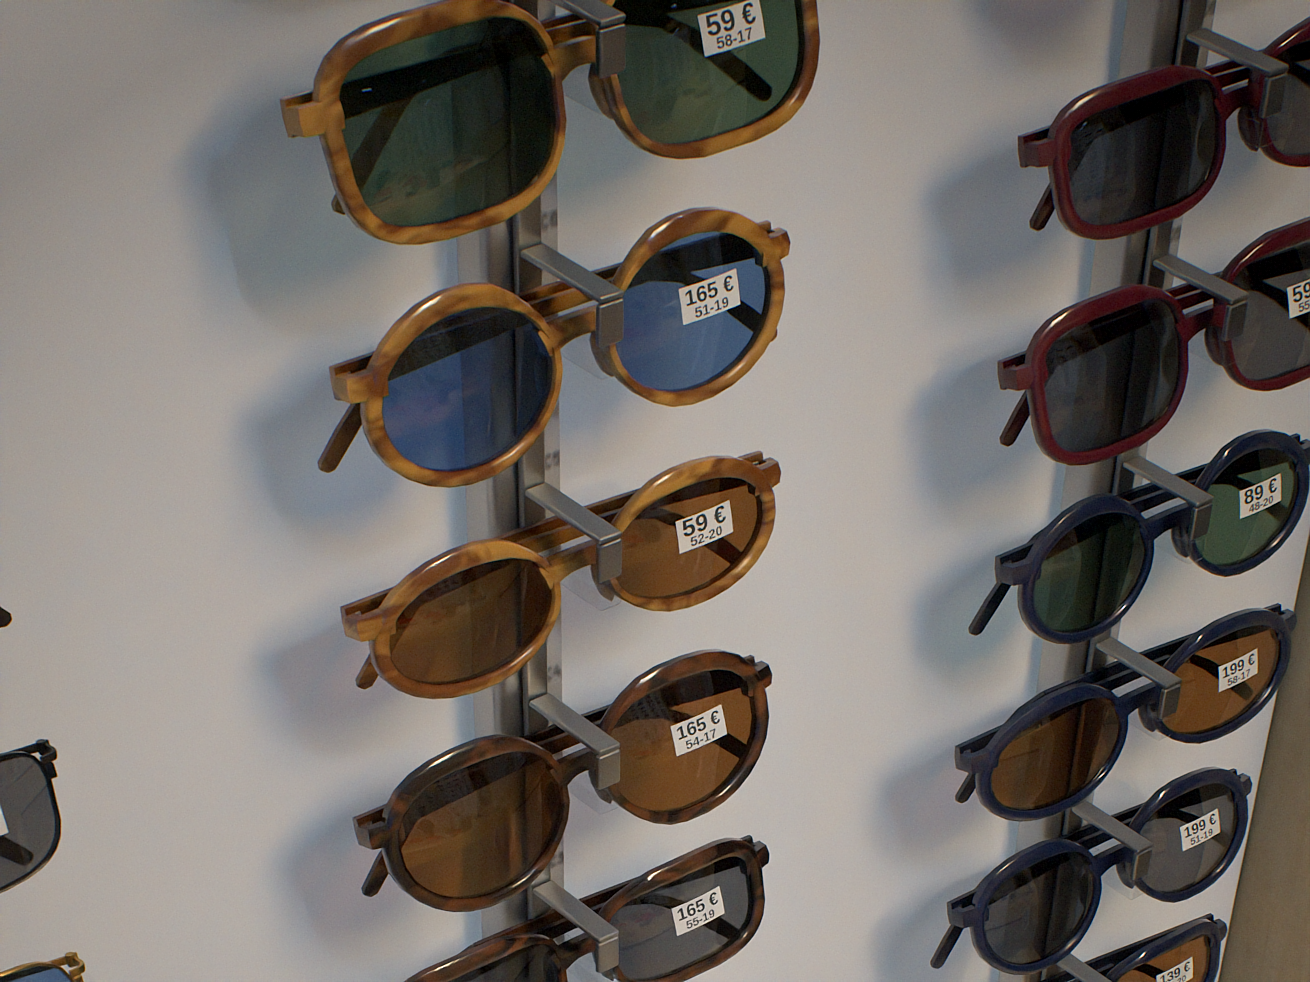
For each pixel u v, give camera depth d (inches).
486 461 32.67
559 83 30.30
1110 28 37.08
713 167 34.62
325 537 34.54
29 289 30.23
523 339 32.16
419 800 35.77
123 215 30.35
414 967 40.05
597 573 34.32
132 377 31.61
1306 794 49.21
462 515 35.60
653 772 37.49
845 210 36.28
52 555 32.40
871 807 43.92
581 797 39.96
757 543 36.21
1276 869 50.64
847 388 38.20
